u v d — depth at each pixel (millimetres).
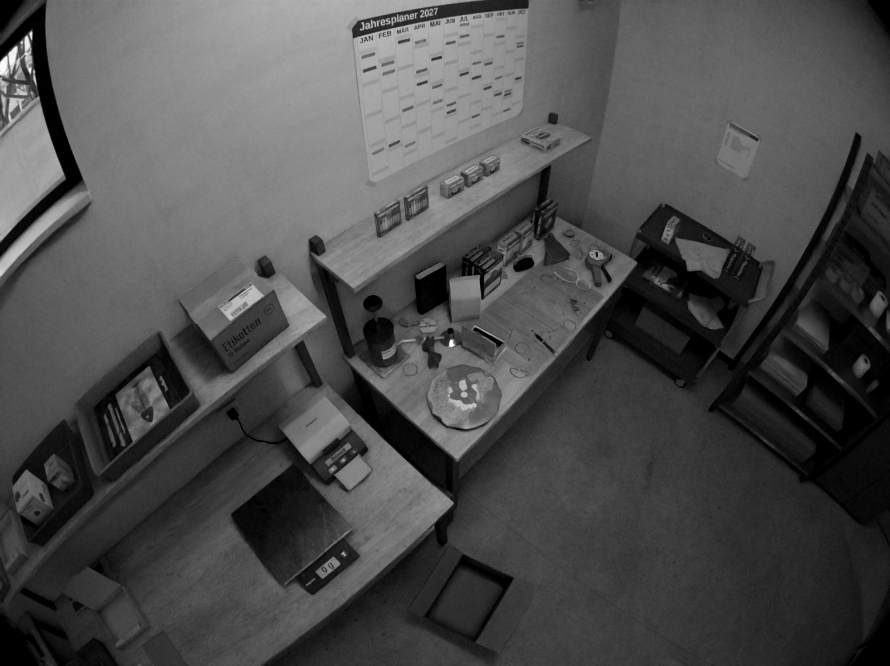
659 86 1968
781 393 1944
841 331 1719
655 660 1504
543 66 1639
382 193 1418
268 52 815
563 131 1854
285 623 1073
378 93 1143
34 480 641
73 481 723
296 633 1053
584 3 1513
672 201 2392
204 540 1234
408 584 1912
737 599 1635
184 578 1123
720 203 2129
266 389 1501
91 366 856
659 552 1934
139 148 709
